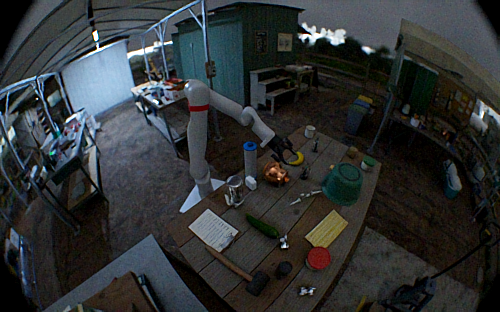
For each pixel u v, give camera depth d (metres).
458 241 0.912
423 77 2.393
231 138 2.771
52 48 0.691
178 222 0.791
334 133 2.920
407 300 0.612
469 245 0.726
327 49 10.094
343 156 1.194
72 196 1.282
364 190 0.935
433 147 2.693
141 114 3.738
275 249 0.698
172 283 0.510
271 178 0.938
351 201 0.859
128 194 1.833
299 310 0.474
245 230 0.775
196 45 3.736
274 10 2.811
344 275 1.147
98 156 2.447
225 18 2.664
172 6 1.601
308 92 4.635
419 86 2.601
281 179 0.916
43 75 0.967
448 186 1.557
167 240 1.435
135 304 0.183
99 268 1.002
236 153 2.476
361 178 0.826
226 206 0.881
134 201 1.759
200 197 1.041
